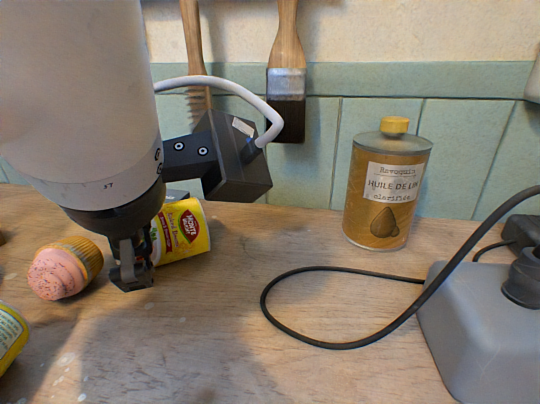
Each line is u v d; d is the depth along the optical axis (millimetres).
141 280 236
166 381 227
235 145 213
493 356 178
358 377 229
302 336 256
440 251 374
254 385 224
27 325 230
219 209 480
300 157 452
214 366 238
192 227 328
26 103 91
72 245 299
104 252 377
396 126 325
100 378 230
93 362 242
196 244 336
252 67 402
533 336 178
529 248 198
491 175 412
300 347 253
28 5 71
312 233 413
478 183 421
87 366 239
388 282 324
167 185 524
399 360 241
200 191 517
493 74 355
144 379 229
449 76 365
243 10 380
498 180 413
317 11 365
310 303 297
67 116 103
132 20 101
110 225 197
